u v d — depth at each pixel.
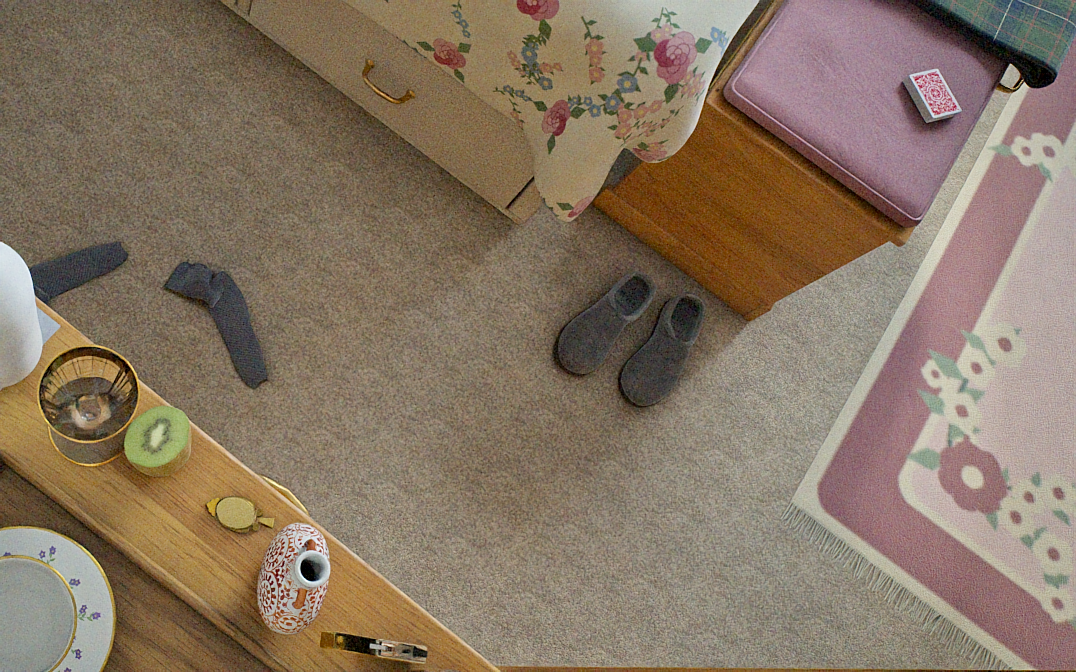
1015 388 2.078
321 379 1.871
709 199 1.868
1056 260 2.203
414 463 1.843
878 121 1.667
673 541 1.865
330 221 1.983
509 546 1.817
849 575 1.893
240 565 0.772
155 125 1.998
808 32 1.712
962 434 2.024
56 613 0.716
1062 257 2.208
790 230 1.799
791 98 1.662
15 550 0.733
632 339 1.993
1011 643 1.890
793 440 1.970
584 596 1.806
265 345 1.878
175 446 0.751
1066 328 2.147
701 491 1.907
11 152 1.934
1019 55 1.725
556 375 1.943
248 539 0.779
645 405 1.922
